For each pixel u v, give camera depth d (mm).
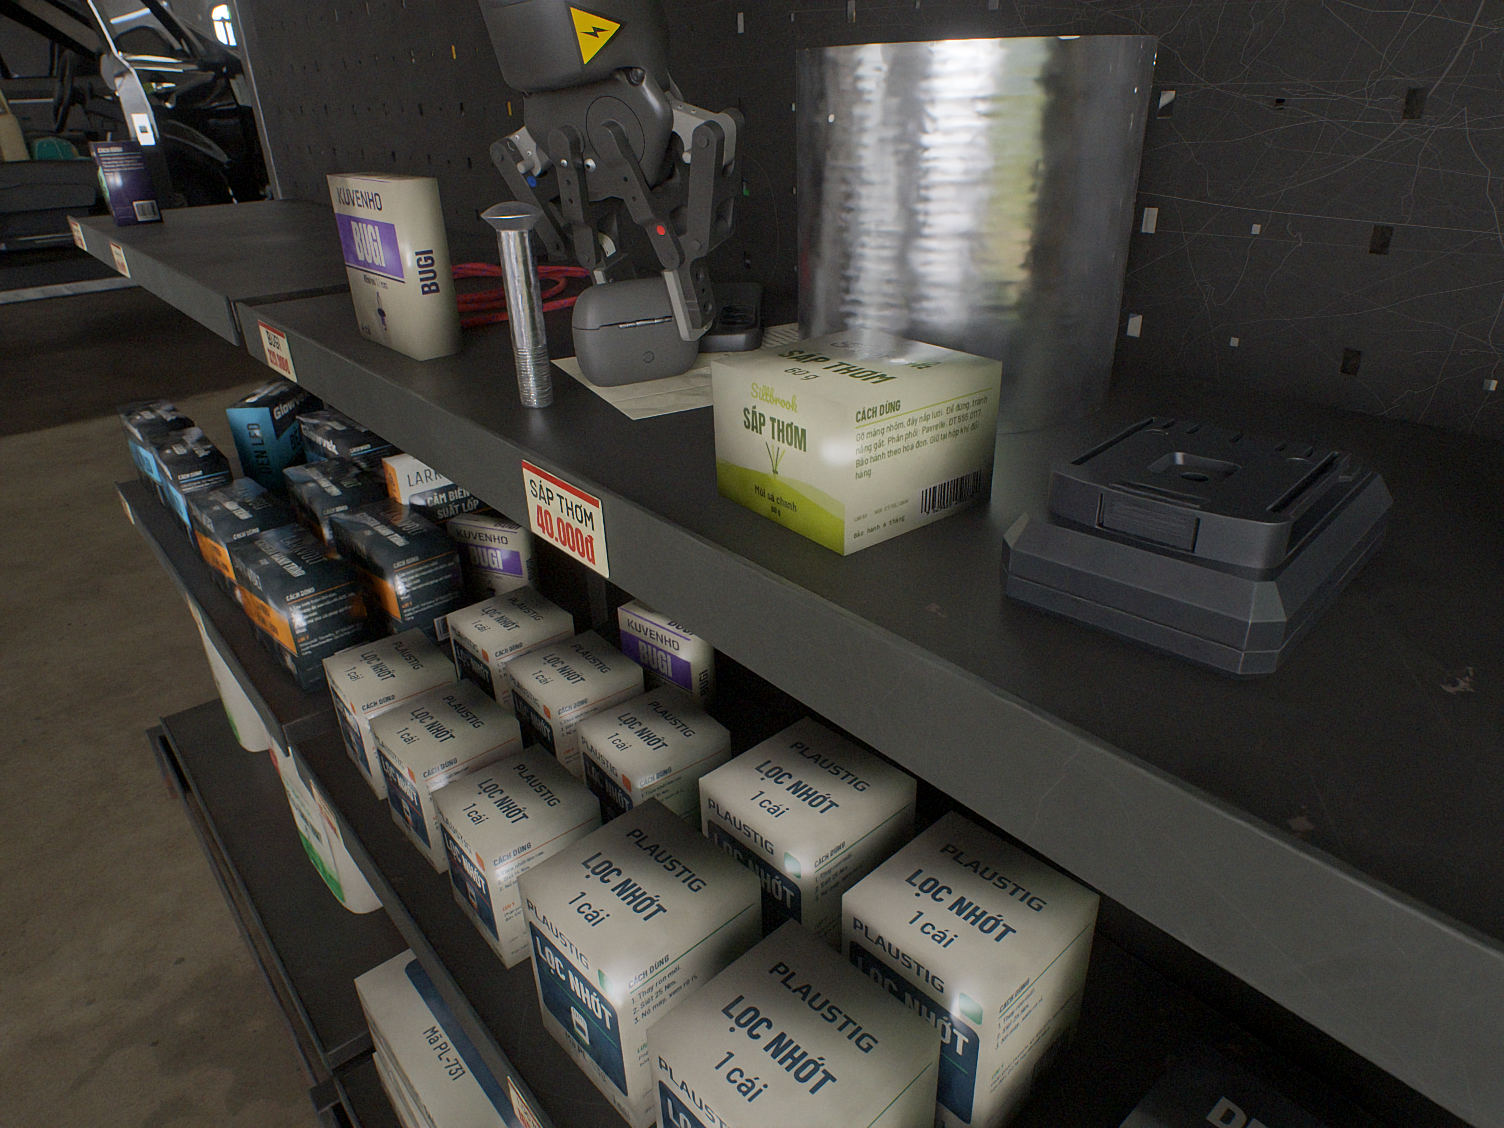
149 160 3257
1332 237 411
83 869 1521
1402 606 271
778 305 659
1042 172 365
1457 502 333
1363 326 412
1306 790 204
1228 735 222
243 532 1015
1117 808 214
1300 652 252
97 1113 1153
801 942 488
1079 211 377
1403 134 381
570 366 532
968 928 492
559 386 499
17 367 4470
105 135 5498
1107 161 375
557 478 379
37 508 2894
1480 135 362
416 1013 878
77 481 3090
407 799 706
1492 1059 167
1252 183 428
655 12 404
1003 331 391
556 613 853
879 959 510
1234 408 431
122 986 1317
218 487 1116
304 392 1472
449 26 942
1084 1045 565
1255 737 221
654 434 425
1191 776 209
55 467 3216
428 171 1080
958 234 375
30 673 2053
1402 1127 514
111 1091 1178
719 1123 419
